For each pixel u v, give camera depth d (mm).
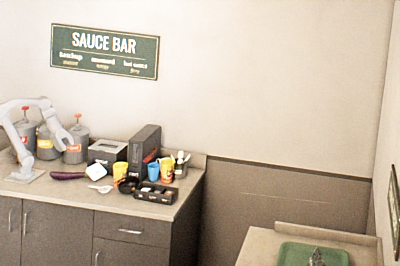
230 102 3079
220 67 3059
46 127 3057
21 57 3185
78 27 3105
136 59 3092
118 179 2801
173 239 2664
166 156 3141
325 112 3025
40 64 3177
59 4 3116
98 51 3111
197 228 3142
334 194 3081
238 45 3031
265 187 3122
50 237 2691
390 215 1890
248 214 3155
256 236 2191
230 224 3175
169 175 2909
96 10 3096
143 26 3078
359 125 3013
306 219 3119
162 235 2623
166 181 2909
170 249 2638
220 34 3034
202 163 3122
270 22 2994
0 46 3190
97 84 3154
